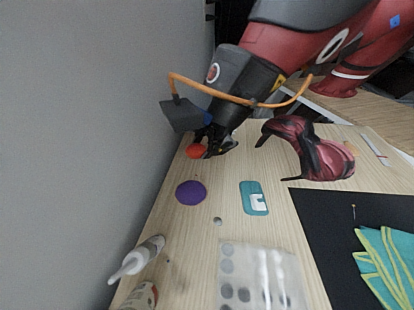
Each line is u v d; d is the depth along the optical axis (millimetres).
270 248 188
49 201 102
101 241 165
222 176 269
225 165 288
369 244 180
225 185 256
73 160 114
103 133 140
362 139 339
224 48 112
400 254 173
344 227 204
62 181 109
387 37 356
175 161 298
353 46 157
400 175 266
